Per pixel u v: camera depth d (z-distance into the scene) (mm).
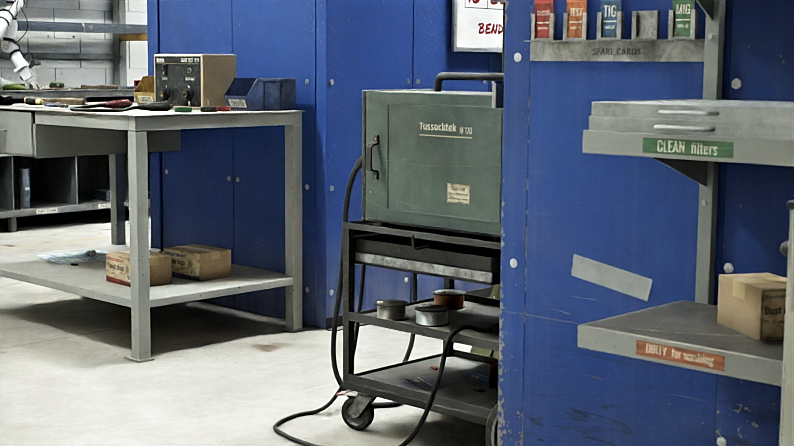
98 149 5073
